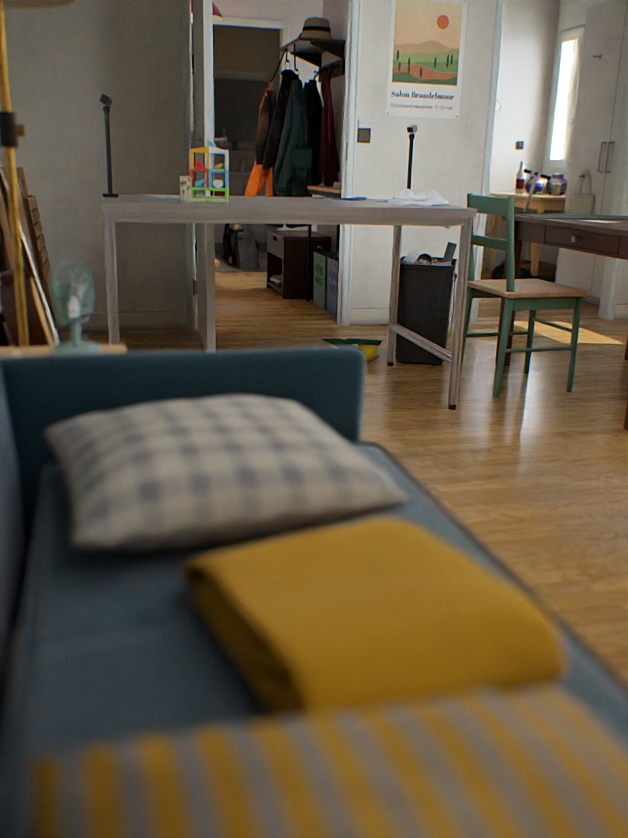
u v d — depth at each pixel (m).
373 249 5.024
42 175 4.436
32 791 0.592
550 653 0.799
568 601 1.901
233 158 9.240
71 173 4.470
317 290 5.778
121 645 0.892
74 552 1.109
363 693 0.719
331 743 0.557
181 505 1.036
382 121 4.810
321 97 6.234
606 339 4.917
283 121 5.913
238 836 0.472
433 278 3.978
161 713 0.787
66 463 1.214
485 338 4.845
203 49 3.619
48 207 4.491
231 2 6.808
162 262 4.730
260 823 0.479
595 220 3.652
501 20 4.806
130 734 0.759
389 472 1.427
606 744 0.597
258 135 6.059
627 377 4.012
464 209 3.134
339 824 0.476
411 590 0.850
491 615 0.809
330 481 1.116
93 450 1.156
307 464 1.131
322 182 6.327
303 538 0.976
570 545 2.187
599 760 0.560
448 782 0.516
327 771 0.524
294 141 5.771
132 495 1.028
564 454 2.892
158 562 1.086
